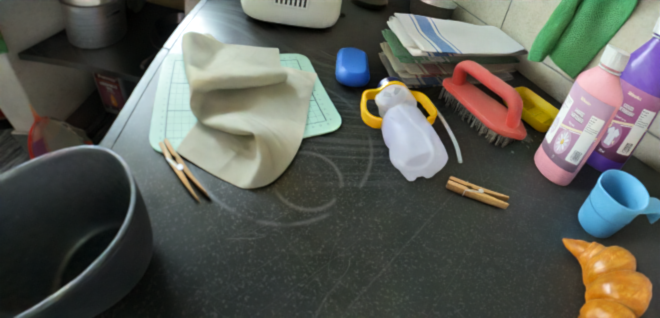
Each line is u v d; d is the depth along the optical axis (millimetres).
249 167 133
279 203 126
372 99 330
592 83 277
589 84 279
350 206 163
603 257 139
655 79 299
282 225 108
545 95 555
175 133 97
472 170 270
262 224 97
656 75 300
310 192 155
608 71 270
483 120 336
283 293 55
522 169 297
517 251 170
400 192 203
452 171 258
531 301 114
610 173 245
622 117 318
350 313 66
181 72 156
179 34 199
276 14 365
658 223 216
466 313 95
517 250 171
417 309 90
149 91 99
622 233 202
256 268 60
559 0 589
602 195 206
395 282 108
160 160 65
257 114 188
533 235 193
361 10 645
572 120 283
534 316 97
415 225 172
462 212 204
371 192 189
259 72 226
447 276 129
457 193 228
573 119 283
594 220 202
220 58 219
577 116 279
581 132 271
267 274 61
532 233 196
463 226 187
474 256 156
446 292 112
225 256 51
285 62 304
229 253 55
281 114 216
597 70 282
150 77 111
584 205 229
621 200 232
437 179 239
